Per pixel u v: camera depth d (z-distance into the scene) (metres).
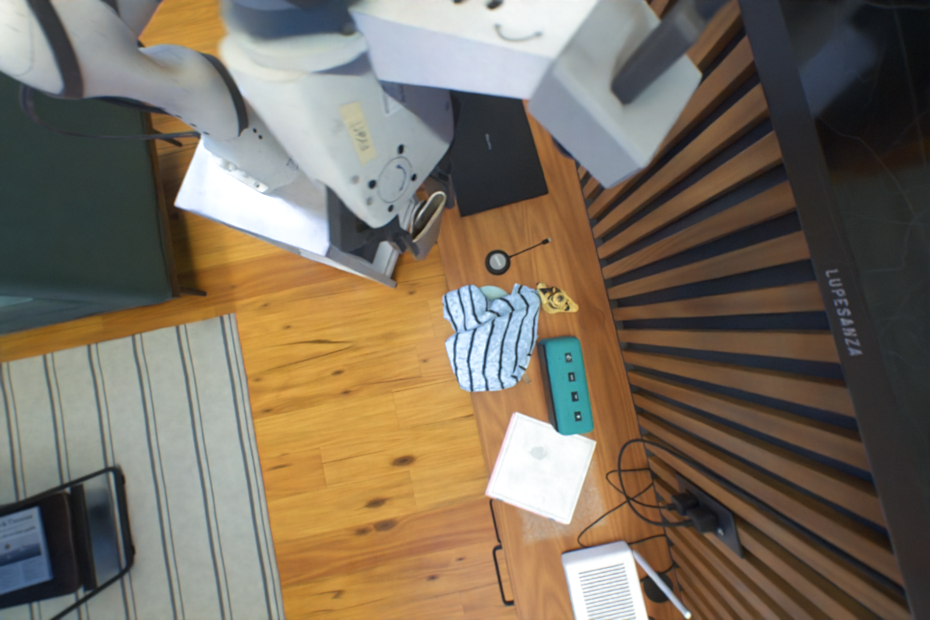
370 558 1.142
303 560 1.143
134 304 0.950
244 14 0.104
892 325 0.148
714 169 0.341
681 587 0.605
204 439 1.167
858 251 0.155
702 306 0.380
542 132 0.661
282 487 1.159
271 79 0.102
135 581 1.139
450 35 0.077
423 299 1.195
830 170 0.159
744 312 0.322
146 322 1.199
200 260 1.212
